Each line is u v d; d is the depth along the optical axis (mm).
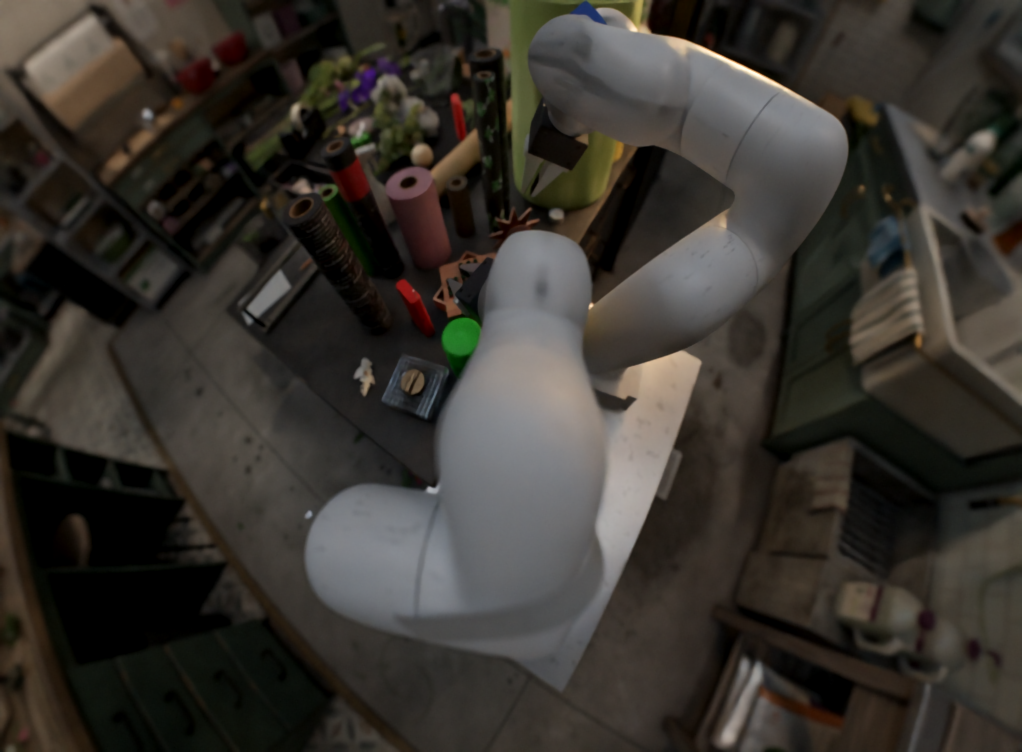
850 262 1058
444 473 118
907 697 332
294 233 411
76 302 1711
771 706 678
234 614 1220
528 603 117
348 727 1026
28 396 1956
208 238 2071
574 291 196
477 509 107
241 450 1541
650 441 617
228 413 1637
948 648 435
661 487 1288
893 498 879
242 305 623
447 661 1113
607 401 619
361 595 143
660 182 2022
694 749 753
